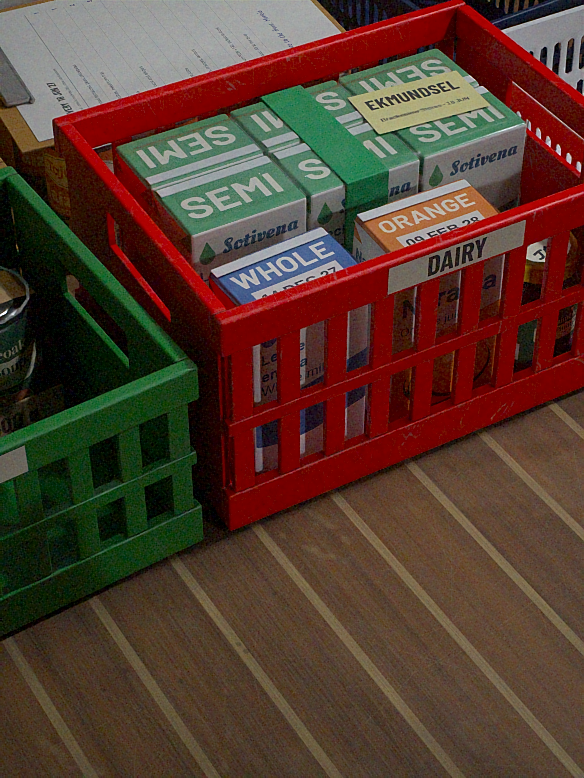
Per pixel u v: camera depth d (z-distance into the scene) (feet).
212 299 3.523
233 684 3.597
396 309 3.845
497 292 3.979
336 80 4.379
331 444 3.902
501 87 4.372
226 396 3.667
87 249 3.814
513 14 4.839
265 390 3.759
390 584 3.804
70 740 3.491
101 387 4.031
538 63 4.209
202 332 3.609
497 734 3.500
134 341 3.683
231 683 3.599
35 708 3.551
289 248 3.776
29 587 3.634
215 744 3.483
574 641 3.681
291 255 3.766
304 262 3.748
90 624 3.720
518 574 3.825
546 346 4.092
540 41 4.854
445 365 4.051
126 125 4.112
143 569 3.839
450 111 4.179
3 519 3.920
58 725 3.519
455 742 3.485
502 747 3.475
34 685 3.596
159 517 3.780
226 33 4.848
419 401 3.971
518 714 3.537
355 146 4.065
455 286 3.892
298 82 4.305
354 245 3.924
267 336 3.557
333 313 3.618
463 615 3.736
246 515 3.897
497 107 4.202
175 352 3.548
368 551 3.878
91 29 4.867
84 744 3.483
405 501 3.996
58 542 3.866
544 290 3.963
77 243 3.828
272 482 3.872
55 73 4.691
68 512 3.563
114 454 4.078
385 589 3.793
